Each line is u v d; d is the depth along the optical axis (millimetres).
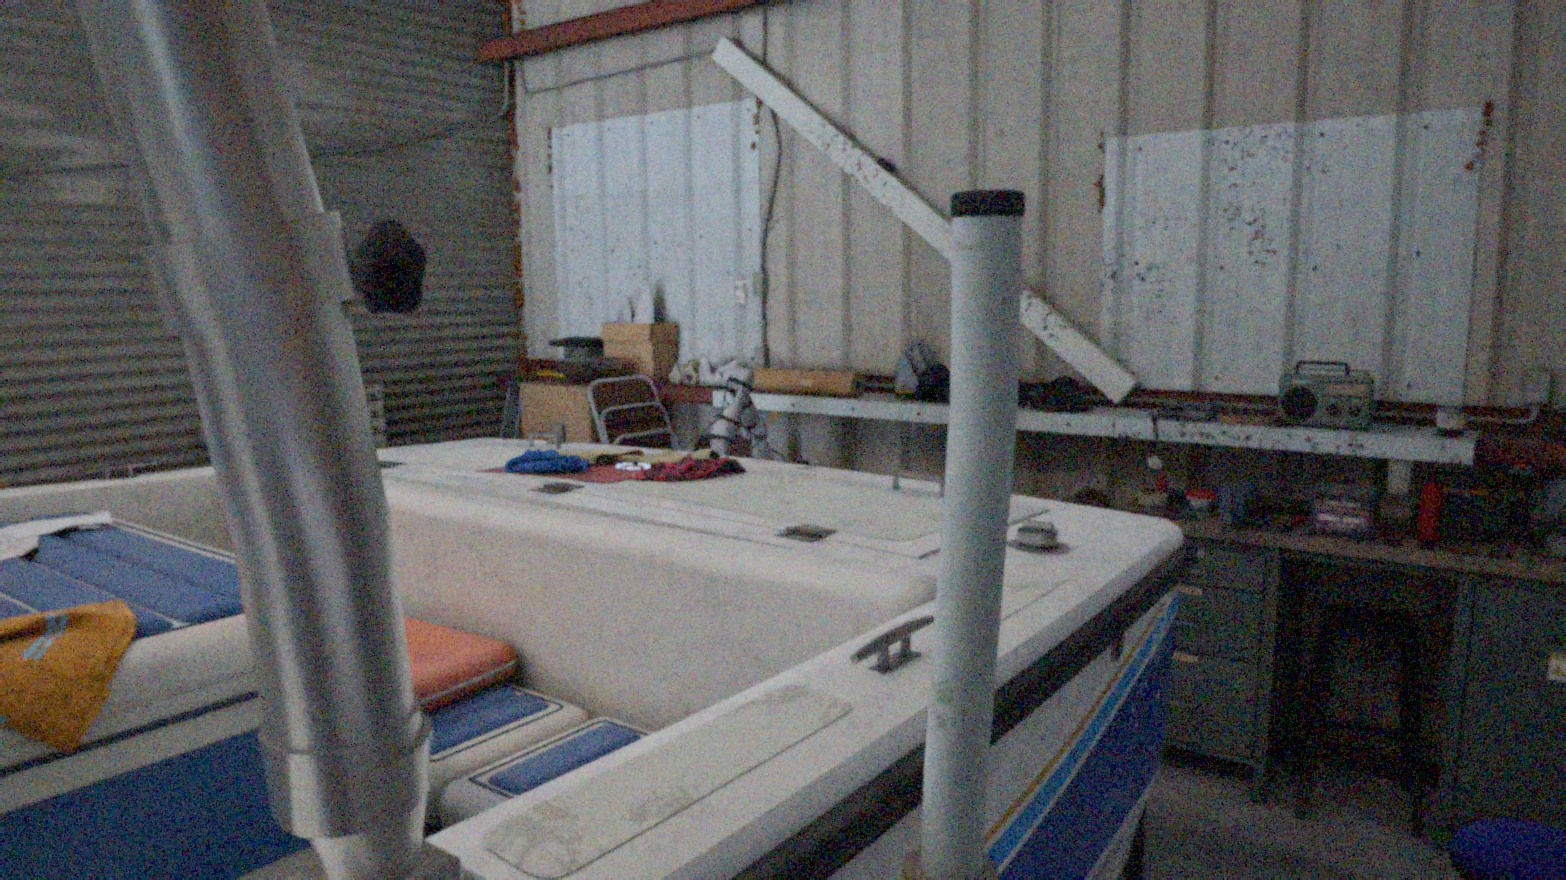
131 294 4365
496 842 702
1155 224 3838
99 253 4237
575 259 5661
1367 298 3451
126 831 1002
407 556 1944
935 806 797
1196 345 3812
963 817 791
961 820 791
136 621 1049
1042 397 3891
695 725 905
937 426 4486
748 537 1585
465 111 5602
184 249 455
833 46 4552
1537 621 2869
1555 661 2854
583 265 5631
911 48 4365
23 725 913
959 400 750
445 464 2265
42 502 2026
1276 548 3260
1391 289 3422
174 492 2218
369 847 554
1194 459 3883
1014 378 744
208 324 466
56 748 950
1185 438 3545
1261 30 3543
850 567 1396
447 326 5621
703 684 1531
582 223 5596
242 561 513
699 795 786
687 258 5201
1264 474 3722
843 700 977
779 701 965
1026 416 3880
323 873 582
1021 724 1195
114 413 4349
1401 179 3372
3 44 3920
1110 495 4089
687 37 5054
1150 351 3908
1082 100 3940
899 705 986
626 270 5448
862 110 4507
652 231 5307
